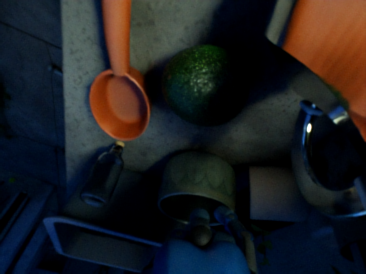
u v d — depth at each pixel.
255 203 0.289
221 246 0.160
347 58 0.083
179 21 0.195
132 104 0.266
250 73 0.224
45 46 1.199
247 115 0.267
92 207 0.334
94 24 0.208
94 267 4.592
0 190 3.024
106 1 0.160
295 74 0.128
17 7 1.056
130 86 0.251
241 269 0.150
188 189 0.275
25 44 1.207
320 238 0.325
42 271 3.953
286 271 0.468
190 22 0.194
